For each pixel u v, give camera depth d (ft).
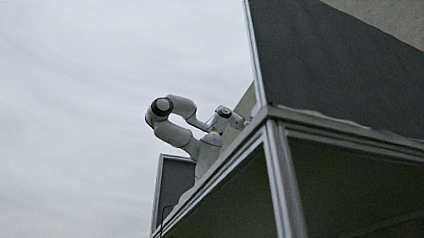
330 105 1.909
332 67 2.240
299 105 1.761
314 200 3.161
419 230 4.160
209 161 4.215
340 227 4.679
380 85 2.438
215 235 4.820
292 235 1.249
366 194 3.074
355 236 5.084
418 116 2.373
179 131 4.273
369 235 5.040
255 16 2.250
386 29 5.540
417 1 4.893
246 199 3.059
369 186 2.832
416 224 4.212
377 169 2.431
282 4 2.578
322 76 2.092
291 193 1.412
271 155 1.579
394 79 2.613
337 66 2.309
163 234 4.124
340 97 1.997
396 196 3.259
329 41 2.536
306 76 1.973
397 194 3.186
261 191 2.836
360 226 4.771
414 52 3.488
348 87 2.172
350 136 1.866
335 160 2.219
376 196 3.179
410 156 2.034
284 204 1.342
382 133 1.994
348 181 2.659
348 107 1.969
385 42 3.175
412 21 4.921
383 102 2.262
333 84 2.067
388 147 1.977
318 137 1.729
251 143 1.853
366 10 6.214
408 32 4.975
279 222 1.351
